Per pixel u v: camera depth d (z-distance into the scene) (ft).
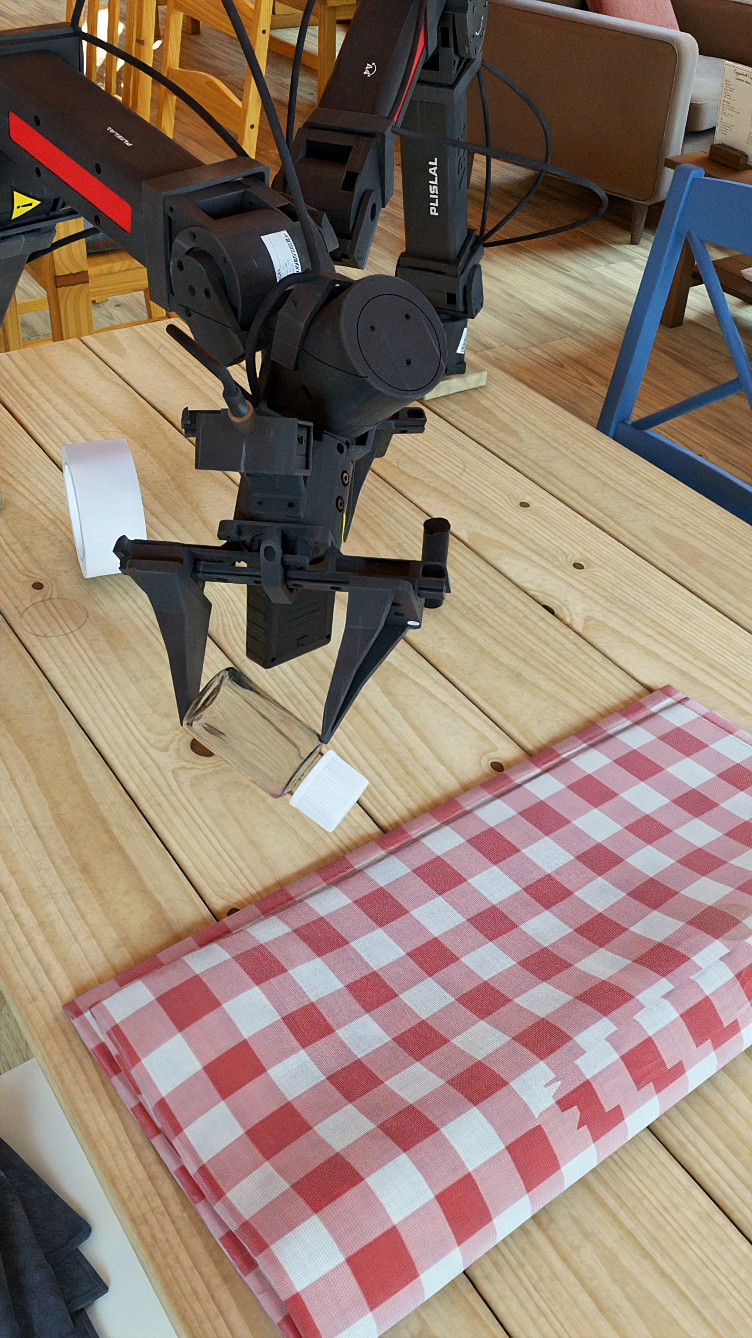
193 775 2.776
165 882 2.527
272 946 2.334
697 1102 2.180
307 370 1.989
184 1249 1.940
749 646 3.244
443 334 2.008
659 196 12.249
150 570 2.023
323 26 15.002
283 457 1.811
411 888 2.487
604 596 3.396
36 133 2.332
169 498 3.700
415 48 2.966
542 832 2.628
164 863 2.567
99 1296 2.811
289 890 2.498
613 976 2.250
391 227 12.828
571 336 10.844
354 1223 1.850
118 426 4.039
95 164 2.226
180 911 2.469
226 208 2.168
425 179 3.739
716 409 9.844
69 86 2.359
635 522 3.705
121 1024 2.187
